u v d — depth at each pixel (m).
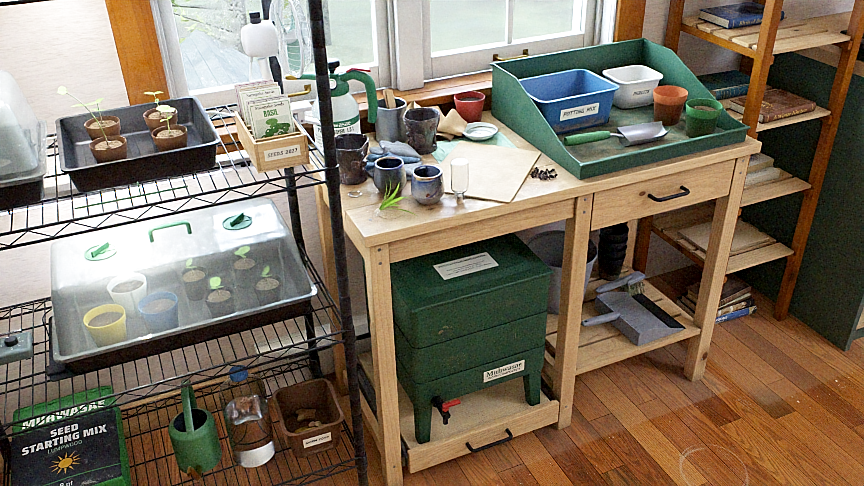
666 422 2.236
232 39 1.930
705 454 2.129
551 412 2.134
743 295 2.630
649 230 2.679
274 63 1.791
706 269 2.193
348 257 2.274
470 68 2.227
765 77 2.049
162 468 2.124
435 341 1.860
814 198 2.385
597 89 2.103
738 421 2.234
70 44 1.700
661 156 1.879
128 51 1.739
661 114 2.049
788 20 2.269
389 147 1.880
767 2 1.958
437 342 1.865
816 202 2.398
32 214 1.840
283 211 2.113
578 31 2.341
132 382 2.174
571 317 2.010
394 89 2.134
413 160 1.872
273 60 1.787
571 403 2.182
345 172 1.800
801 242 2.466
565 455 2.136
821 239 2.469
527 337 1.987
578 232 1.874
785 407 2.279
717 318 2.607
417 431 2.012
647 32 2.332
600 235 2.469
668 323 2.290
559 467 2.099
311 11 1.354
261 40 1.621
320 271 2.257
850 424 2.215
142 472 2.113
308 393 2.038
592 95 1.995
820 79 2.334
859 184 2.292
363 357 2.329
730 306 2.608
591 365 2.147
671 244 2.597
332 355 2.340
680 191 1.954
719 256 2.141
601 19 2.310
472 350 1.927
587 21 2.315
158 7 1.807
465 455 2.143
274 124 1.515
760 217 2.692
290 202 1.985
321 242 2.092
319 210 2.020
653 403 2.304
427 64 2.164
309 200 2.130
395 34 2.054
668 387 2.362
